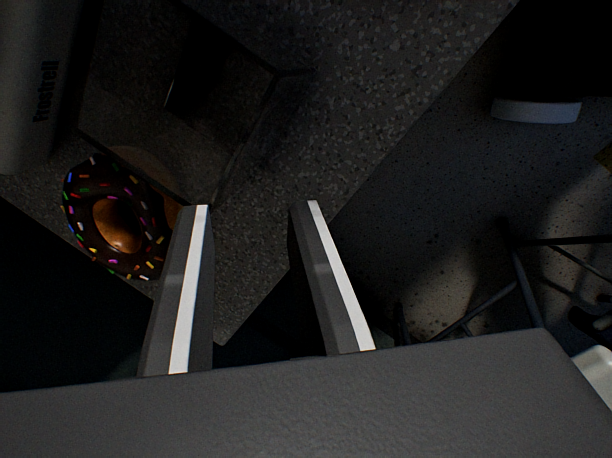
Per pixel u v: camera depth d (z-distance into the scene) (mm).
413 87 178
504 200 1067
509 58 890
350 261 1306
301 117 199
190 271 73
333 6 169
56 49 184
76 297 717
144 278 244
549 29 697
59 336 645
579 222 1046
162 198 214
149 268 236
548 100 809
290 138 206
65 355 629
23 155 212
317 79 187
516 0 152
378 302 1368
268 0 174
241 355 860
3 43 165
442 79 173
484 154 1017
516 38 805
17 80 178
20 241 729
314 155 208
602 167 960
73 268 758
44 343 622
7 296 640
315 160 209
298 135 204
